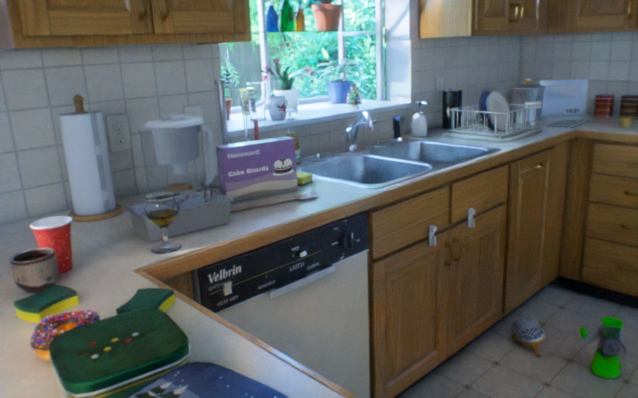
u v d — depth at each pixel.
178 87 1.794
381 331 1.799
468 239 2.121
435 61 2.778
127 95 1.677
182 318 0.912
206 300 1.274
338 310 1.624
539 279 2.680
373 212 1.672
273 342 1.456
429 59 2.739
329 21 2.579
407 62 2.648
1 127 1.447
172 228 1.308
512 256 2.413
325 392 0.699
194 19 1.455
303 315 1.521
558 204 2.743
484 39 3.075
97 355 0.686
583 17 2.789
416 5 2.609
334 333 1.629
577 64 3.160
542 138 2.434
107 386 0.639
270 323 1.436
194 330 0.870
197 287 1.272
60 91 1.537
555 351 2.374
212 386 0.605
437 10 2.543
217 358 0.788
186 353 0.703
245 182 1.598
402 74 2.685
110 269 1.134
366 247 1.663
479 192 2.109
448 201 1.960
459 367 2.291
